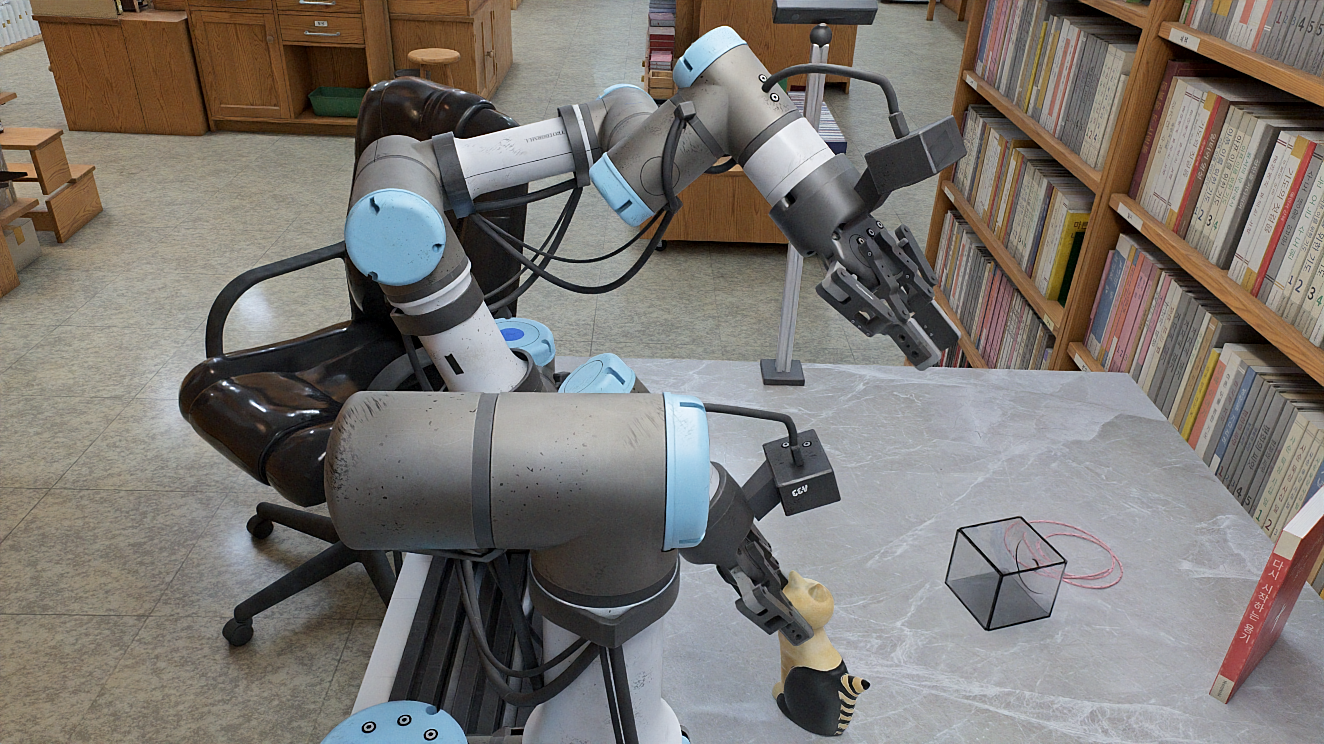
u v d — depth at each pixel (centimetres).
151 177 463.0
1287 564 84.6
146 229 408.0
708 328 347.0
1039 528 115.0
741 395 139.1
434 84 199.9
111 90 509.6
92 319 337.2
